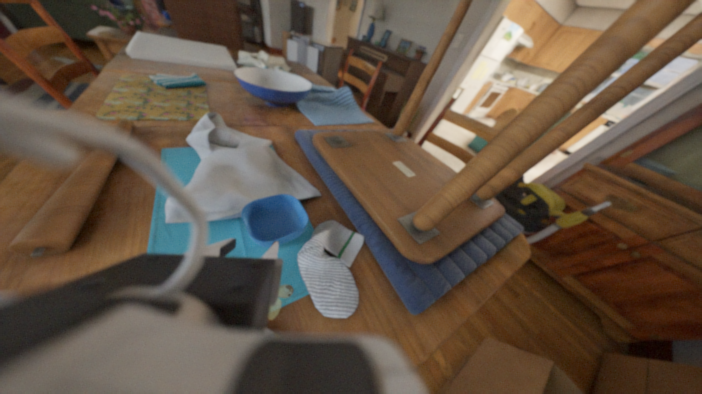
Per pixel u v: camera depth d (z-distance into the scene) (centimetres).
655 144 91.1
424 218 30.3
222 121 51.6
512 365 61.9
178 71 76.2
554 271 126.0
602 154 124.0
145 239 27.3
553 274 127.6
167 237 28.1
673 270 89.2
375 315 26.8
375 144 55.9
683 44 21.8
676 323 91.8
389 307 28.0
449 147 82.9
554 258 124.9
